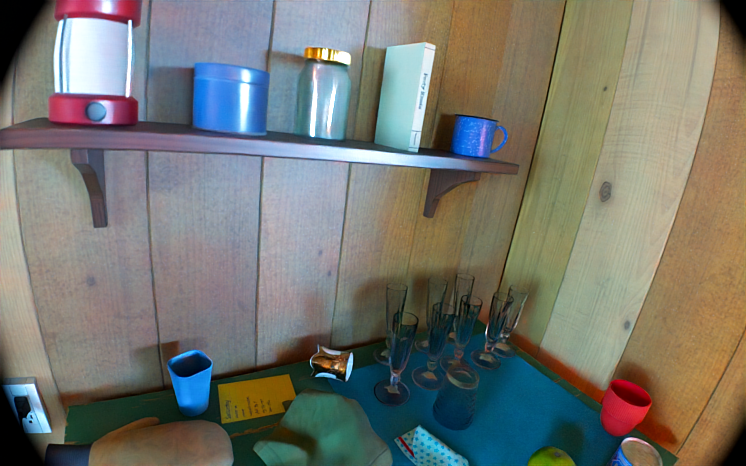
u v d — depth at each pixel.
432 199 0.816
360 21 0.619
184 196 0.563
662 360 0.729
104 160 0.484
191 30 0.489
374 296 0.854
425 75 0.578
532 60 0.876
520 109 0.910
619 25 0.767
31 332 0.490
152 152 0.517
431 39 0.706
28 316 0.482
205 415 0.590
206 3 0.487
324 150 0.486
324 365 0.707
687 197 0.682
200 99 0.440
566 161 0.915
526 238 1.031
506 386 0.781
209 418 0.586
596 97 0.834
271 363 0.760
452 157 0.617
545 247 0.980
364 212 0.758
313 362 0.705
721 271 0.631
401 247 0.848
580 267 0.896
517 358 0.891
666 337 0.723
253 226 0.641
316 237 0.717
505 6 0.776
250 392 0.660
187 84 0.512
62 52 0.326
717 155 0.627
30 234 0.455
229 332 0.683
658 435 0.727
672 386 0.709
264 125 0.493
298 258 0.711
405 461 0.564
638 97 0.751
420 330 0.987
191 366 0.606
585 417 0.707
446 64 0.745
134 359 0.598
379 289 0.855
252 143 0.433
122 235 0.529
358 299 0.830
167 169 0.536
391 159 0.549
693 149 0.665
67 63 0.335
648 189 0.749
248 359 0.726
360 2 0.607
